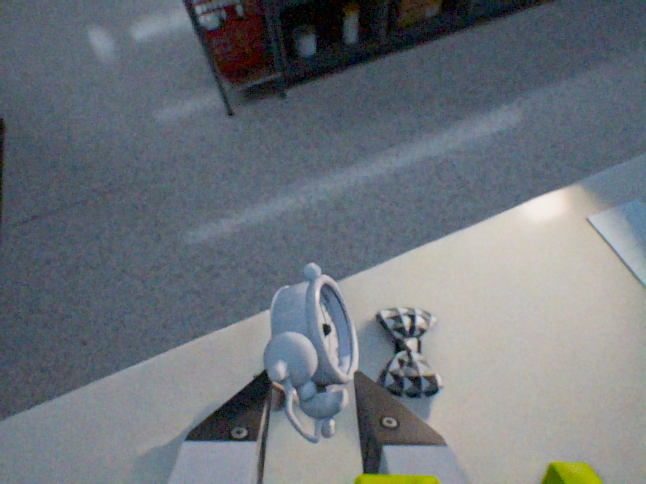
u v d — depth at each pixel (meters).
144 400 0.383
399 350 0.382
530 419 0.351
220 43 1.692
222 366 0.395
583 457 0.334
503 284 0.418
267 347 0.154
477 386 0.368
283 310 0.170
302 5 2.133
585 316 0.395
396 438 0.122
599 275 0.416
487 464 0.336
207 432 0.121
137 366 0.401
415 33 1.936
